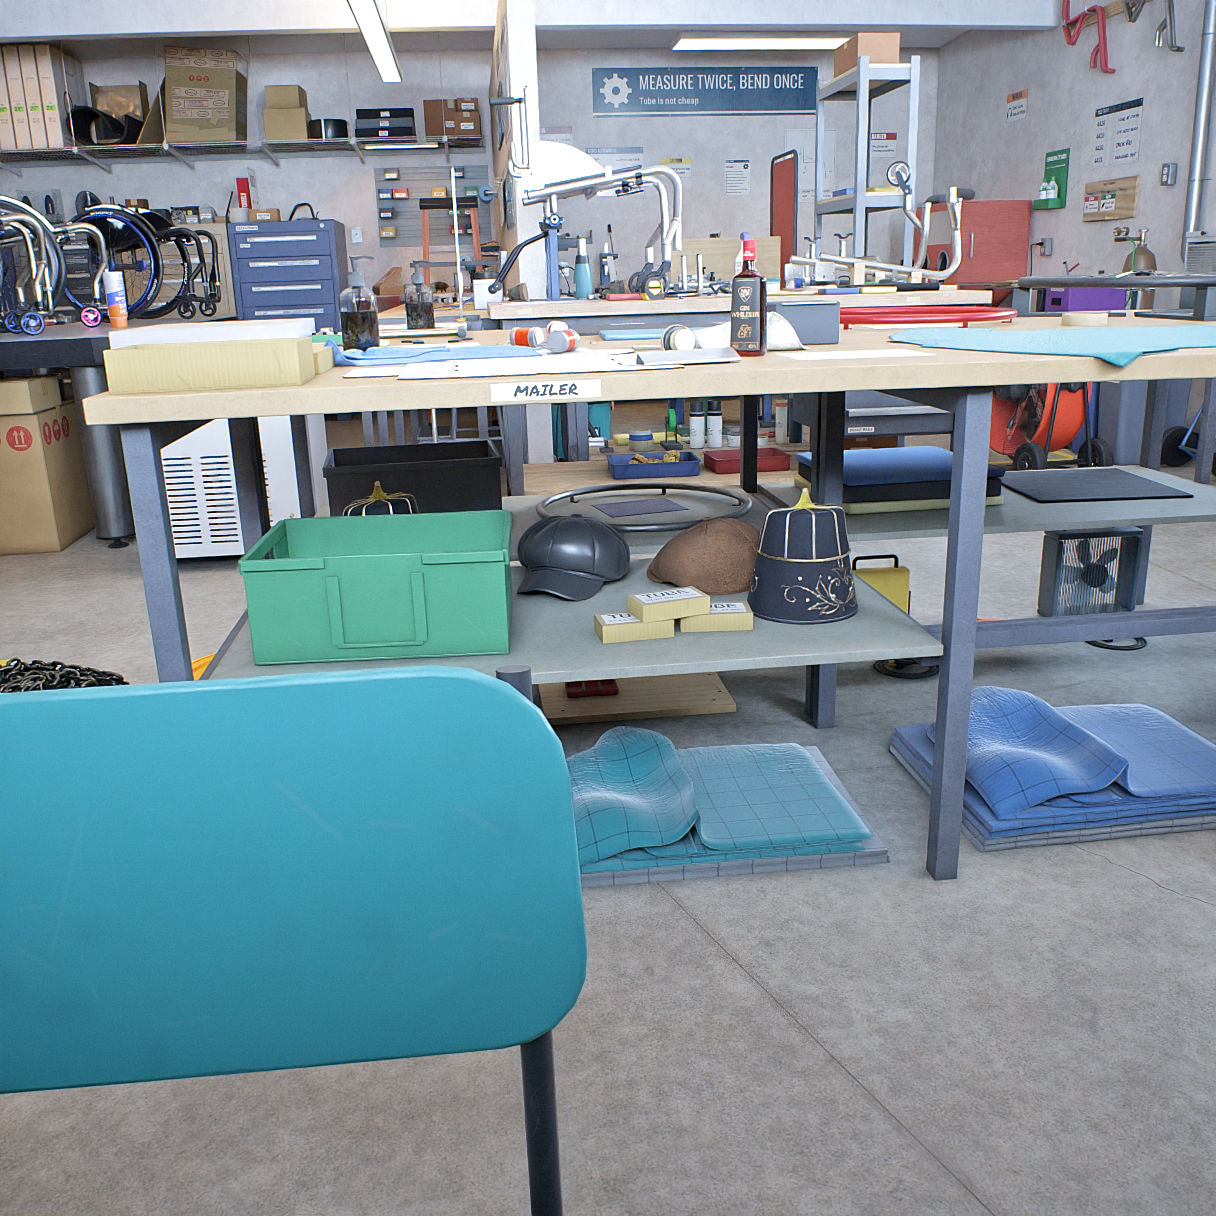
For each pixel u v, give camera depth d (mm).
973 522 1661
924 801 2117
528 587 2014
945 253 7524
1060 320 2604
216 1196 1238
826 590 1835
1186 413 5478
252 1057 588
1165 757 2089
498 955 594
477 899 587
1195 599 3312
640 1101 1369
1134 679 2695
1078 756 2031
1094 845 1933
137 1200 1234
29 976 567
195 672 2094
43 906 562
